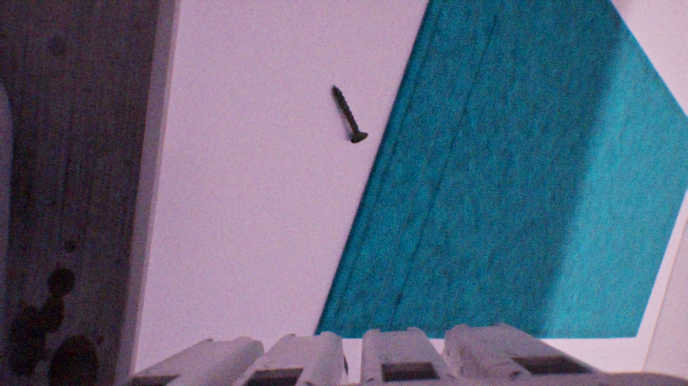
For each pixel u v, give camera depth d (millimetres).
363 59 228
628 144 464
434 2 246
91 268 839
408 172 263
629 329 611
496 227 339
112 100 799
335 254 246
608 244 493
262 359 80
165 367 78
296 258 230
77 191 796
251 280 216
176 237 187
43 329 812
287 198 218
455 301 326
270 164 208
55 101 747
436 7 247
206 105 183
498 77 298
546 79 336
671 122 530
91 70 769
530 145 343
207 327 206
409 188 267
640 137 480
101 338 879
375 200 251
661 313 702
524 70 315
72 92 759
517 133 328
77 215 805
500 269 357
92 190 811
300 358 78
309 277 238
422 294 299
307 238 231
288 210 220
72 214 800
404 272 282
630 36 409
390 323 284
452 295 322
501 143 318
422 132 263
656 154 523
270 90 199
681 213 657
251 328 222
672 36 482
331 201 236
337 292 248
